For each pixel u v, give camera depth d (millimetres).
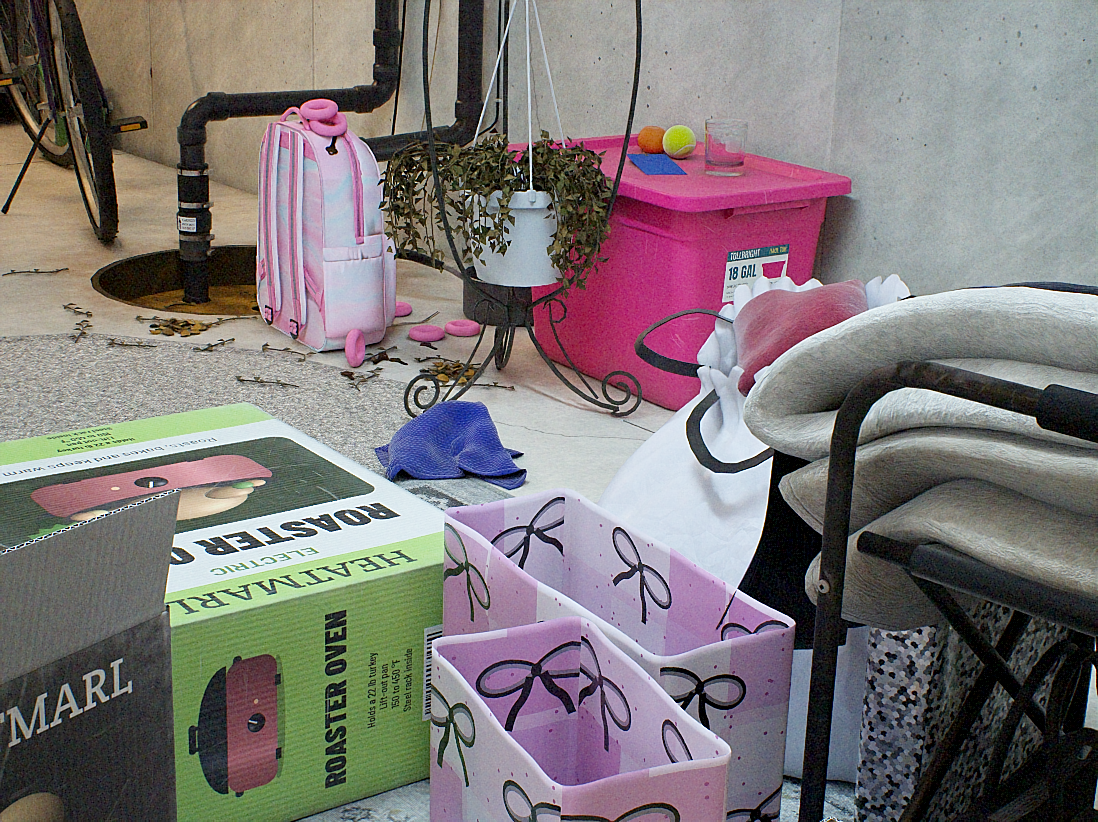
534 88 4103
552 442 3157
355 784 1969
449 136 4194
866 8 3323
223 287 4517
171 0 5330
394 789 2006
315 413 3269
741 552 2023
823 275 3519
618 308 3396
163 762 1387
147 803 1381
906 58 3272
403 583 1934
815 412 1614
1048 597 1415
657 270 3270
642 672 1497
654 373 3348
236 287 4521
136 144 5662
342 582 1895
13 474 2166
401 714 1981
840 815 1983
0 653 1219
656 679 1597
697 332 3278
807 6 3432
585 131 3992
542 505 1980
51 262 4300
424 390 3413
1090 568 1402
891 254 3378
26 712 1259
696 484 2091
